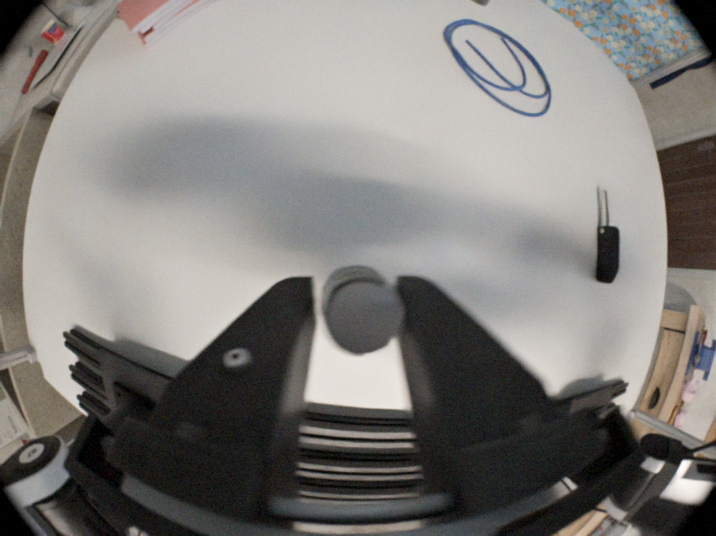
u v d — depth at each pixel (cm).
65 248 14.3
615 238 16.8
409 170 17.3
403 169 17.3
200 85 15.3
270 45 15.7
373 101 16.8
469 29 17.2
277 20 15.5
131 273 15.6
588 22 15.2
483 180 17.9
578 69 18.9
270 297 8.2
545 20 18.2
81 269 14.8
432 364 5.7
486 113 17.7
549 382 19.7
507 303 18.6
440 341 6.4
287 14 15.5
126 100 14.3
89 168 14.3
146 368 15.7
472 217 17.9
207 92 15.5
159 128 15.2
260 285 16.8
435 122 17.3
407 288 8.8
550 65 18.3
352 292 7.4
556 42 18.4
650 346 23.2
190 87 15.2
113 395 13.3
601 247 18.8
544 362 19.4
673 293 55.3
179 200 15.9
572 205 19.0
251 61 15.6
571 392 20.3
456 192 17.7
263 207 16.6
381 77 16.8
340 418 17.1
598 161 19.4
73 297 14.7
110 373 13.2
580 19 16.0
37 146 12.5
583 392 20.6
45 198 13.1
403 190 17.4
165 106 15.1
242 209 16.4
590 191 19.3
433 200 17.6
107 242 15.2
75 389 14.8
